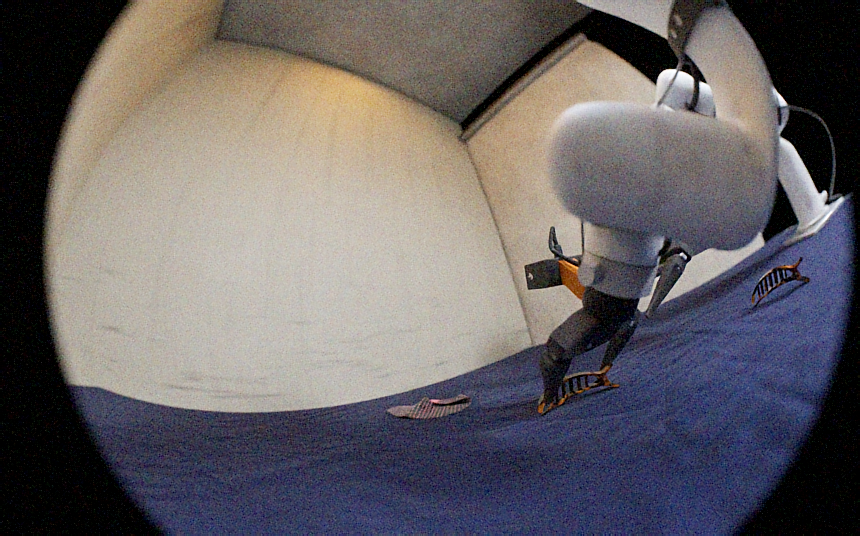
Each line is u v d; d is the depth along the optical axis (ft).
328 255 2.362
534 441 0.528
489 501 0.292
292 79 2.965
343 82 3.906
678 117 0.196
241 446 0.469
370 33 3.481
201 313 1.205
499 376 1.801
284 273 1.945
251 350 1.425
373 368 2.127
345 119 3.460
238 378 1.226
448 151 5.268
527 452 0.473
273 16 2.151
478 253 4.177
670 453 0.188
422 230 3.509
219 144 1.760
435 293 3.130
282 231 2.089
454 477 0.422
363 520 0.236
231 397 1.096
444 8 3.248
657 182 0.234
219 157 1.736
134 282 0.701
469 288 3.612
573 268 0.763
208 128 1.657
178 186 1.278
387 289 2.680
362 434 0.837
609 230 0.500
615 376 0.792
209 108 1.685
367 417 1.145
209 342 1.166
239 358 1.314
